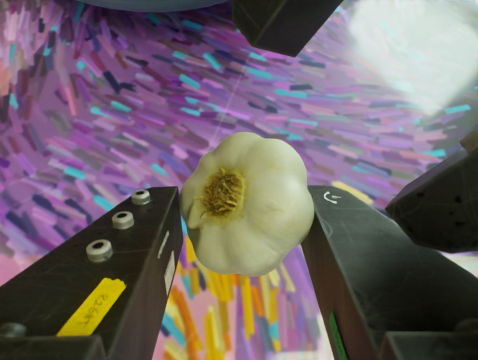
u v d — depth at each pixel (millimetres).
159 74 243
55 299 69
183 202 112
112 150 220
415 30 261
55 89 237
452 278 74
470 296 68
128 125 227
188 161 217
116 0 209
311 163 217
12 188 209
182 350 176
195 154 219
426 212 67
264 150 102
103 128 226
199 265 193
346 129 227
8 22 261
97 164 216
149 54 250
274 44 90
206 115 230
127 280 74
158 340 178
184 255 195
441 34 260
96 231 93
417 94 238
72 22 261
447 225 65
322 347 177
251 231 96
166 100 235
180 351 176
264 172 99
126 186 210
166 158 218
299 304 185
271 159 100
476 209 62
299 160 104
